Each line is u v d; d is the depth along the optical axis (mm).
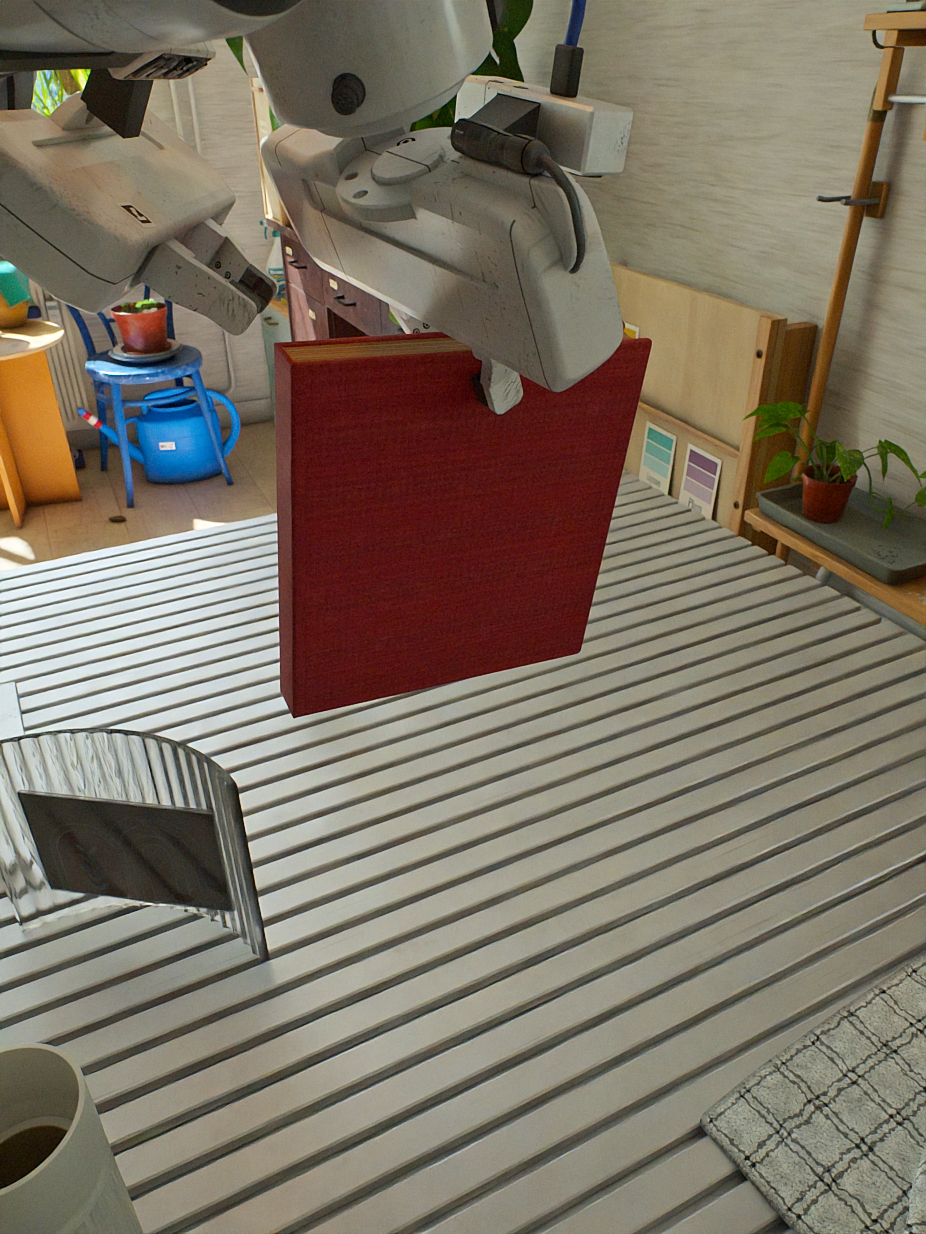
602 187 2064
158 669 1094
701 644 1128
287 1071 668
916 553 1427
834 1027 681
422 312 415
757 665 1103
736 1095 638
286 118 340
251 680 1073
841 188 1483
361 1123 628
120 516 3215
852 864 822
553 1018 695
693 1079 665
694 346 1767
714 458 1788
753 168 1644
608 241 2091
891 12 1212
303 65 316
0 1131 498
